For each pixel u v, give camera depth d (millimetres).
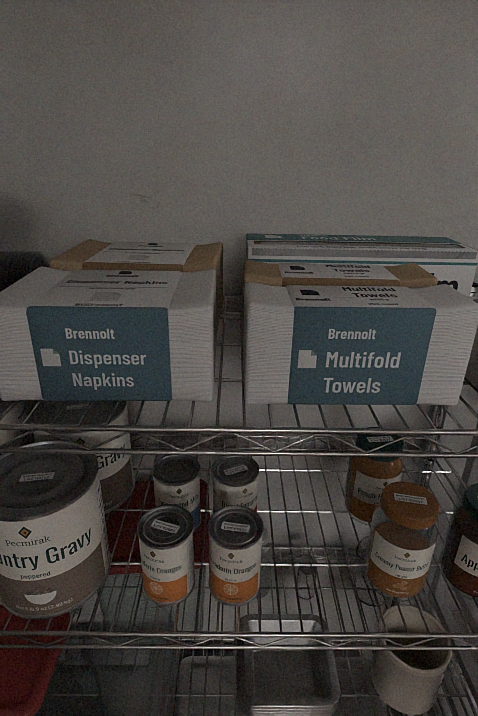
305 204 813
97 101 742
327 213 820
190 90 737
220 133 763
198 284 532
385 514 604
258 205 813
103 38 706
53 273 570
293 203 812
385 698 821
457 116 755
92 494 595
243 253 849
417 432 458
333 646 609
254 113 751
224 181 795
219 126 759
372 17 698
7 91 735
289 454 472
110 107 746
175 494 696
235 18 697
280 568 1200
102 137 765
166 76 728
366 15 696
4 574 577
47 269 580
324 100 744
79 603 621
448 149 777
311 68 725
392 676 791
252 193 804
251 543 585
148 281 544
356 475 739
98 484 618
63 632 588
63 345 466
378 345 468
